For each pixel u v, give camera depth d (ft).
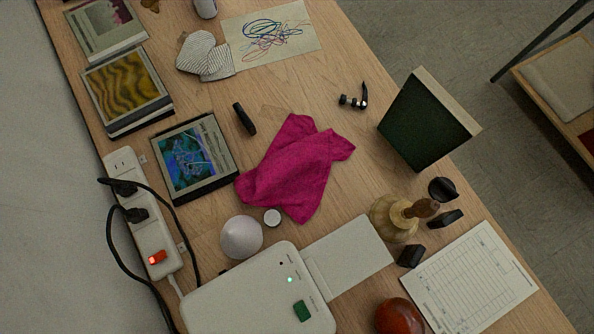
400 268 1.632
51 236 1.157
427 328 1.555
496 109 4.946
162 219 1.656
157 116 1.830
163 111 1.817
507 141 4.799
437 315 1.557
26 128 1.348
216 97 1.902
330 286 1.484
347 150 1.788
